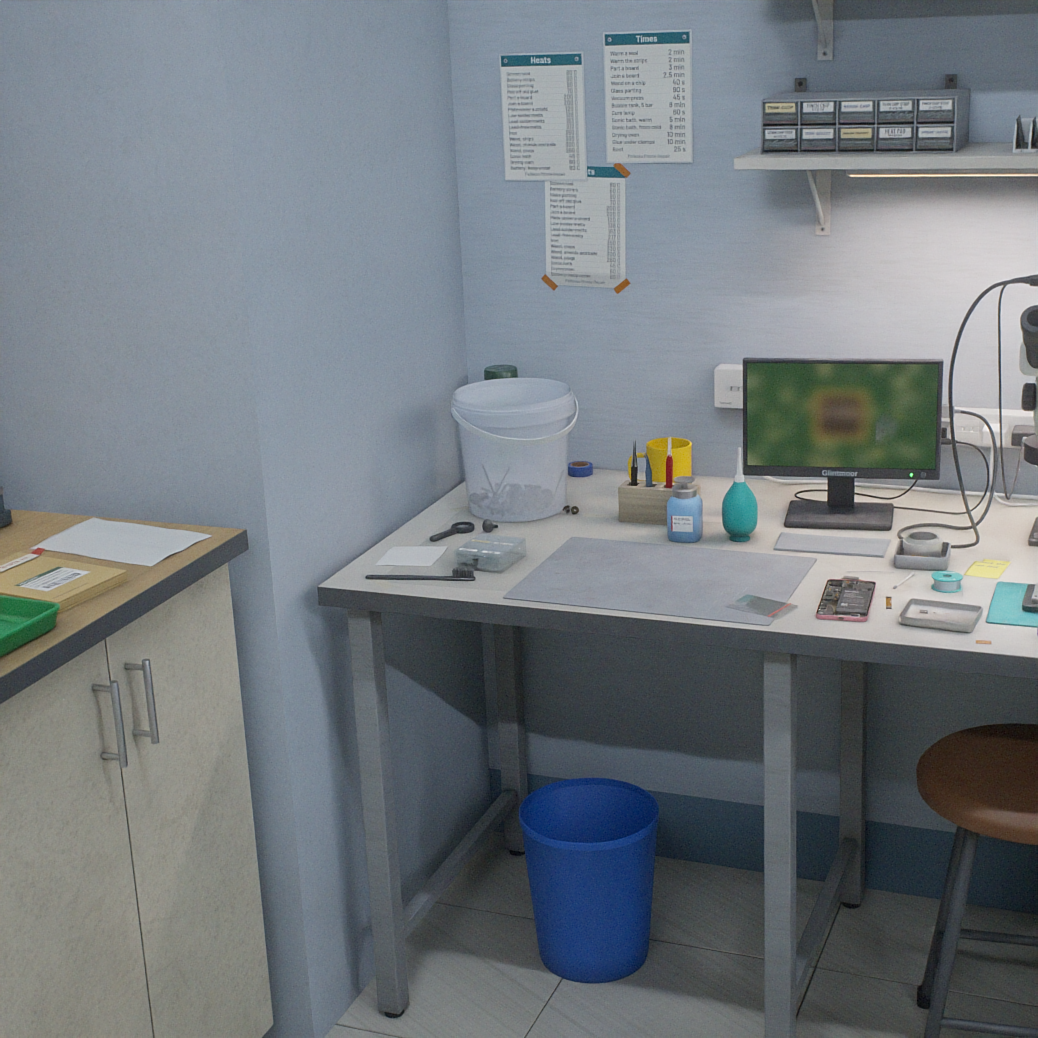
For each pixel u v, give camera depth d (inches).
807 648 91.31
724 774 126.71
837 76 108.80
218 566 94.92
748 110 111.49
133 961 92.06
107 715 88.11
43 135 96.53
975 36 105.12
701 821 128.61
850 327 113.27
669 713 126.88
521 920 123.01
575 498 116.28
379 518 112.62
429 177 116.10
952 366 91.65
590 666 128.15
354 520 109.23
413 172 113.71
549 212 118.57
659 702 126.91
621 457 122.13
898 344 112.44
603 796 119.67
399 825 119.11
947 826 121.39
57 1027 86.12
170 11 91.30
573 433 122.95
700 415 118.98
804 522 107.85
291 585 102.08
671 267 116.56
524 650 129.85
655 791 129.31
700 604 95.85
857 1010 110.89
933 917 121.12
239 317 95.38
